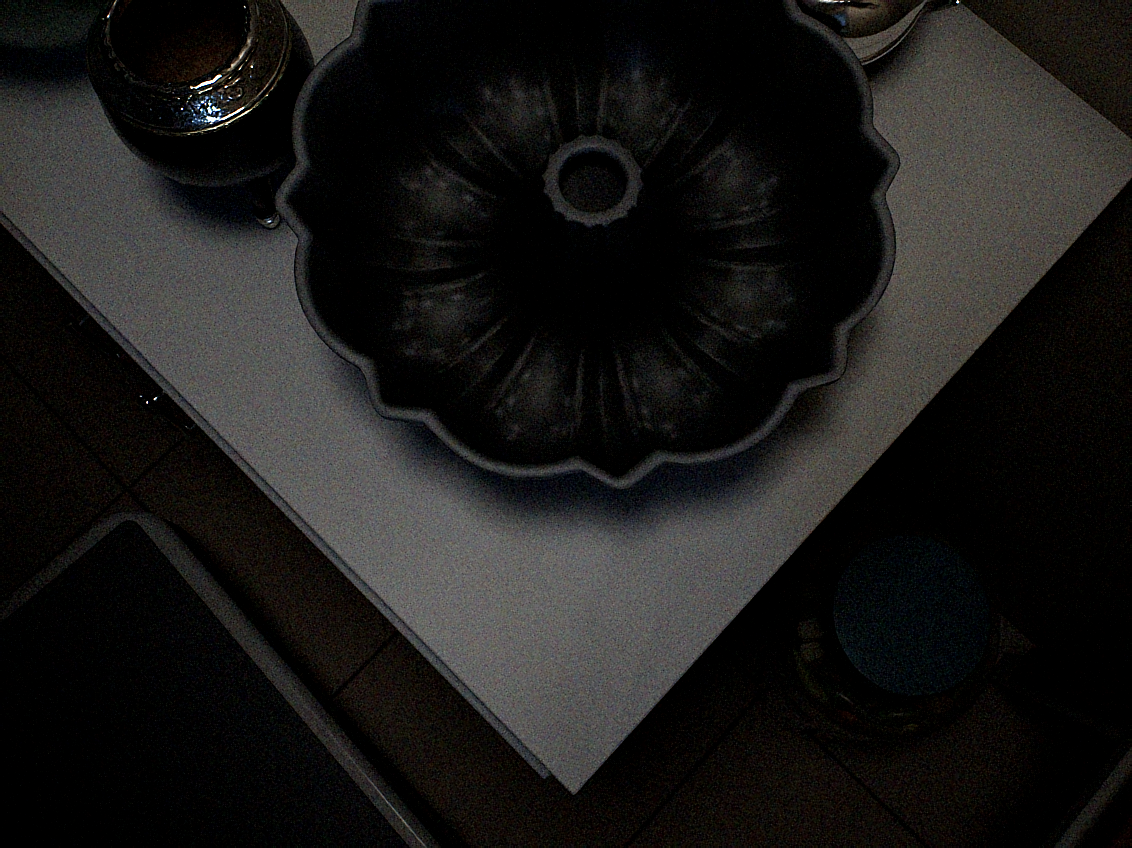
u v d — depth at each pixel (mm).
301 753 1135
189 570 1182
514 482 595
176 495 1423
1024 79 670
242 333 612
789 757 1362
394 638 1384
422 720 1359
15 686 1144
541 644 573
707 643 576
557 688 567
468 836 1326
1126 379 844
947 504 1282
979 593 1095
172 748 1133
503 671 568
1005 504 1166
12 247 1504
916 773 1362
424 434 600
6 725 1133
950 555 1104
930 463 1232
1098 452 952
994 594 1383
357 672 1374
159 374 626
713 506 595
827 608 1104
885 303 629
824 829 1341
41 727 1134
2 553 1396
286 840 1113
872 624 1083
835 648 1095
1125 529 1016
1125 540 1031
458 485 593
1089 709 1096
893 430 609
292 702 1149
